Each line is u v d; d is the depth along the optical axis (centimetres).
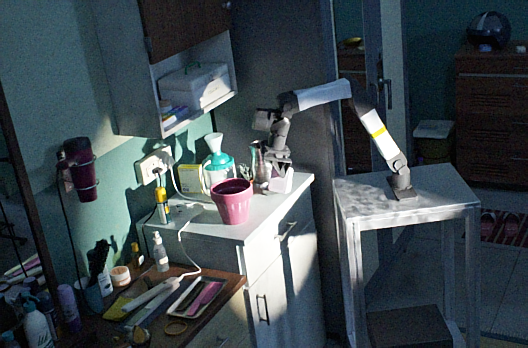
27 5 197.8
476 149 417.2
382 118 309.3
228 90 262.3
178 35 227.6
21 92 198.8
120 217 241.9
